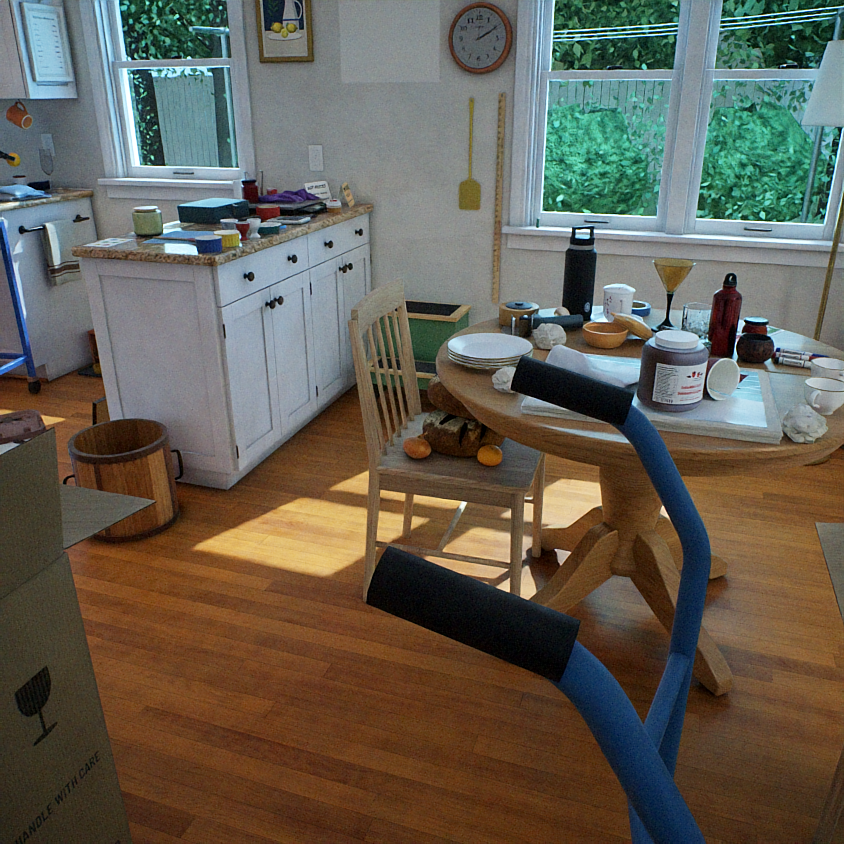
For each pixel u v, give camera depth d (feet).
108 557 8.117
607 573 6.894
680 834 1.261
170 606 7.336
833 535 3.869
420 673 6.480
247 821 5.152
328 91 11.454
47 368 13.065
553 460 10.243
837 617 7.142
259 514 8.947
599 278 11.203
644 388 5.085
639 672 6.479
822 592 7.504
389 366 11.362
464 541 8.395
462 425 6.860
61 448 10.634
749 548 8.241
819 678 6.395
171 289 8.486
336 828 5.102
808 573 7.804
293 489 9.512
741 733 5.849
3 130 13.593
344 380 11.859
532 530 8.036
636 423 2.148
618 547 6.832
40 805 3.981
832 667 6.517
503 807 5.251
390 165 11.574
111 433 8.863
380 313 6.998
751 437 4.812
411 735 5.849
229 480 9.521
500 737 5.828
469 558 6.872
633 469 5.048
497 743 5.774
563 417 5.171
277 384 9.851
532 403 5.225
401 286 7.343
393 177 11.629
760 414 5.020
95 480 8.084
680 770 5.531
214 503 9.190
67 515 4.363
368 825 5.123
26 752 3.844
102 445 8.837
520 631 1.200
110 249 8.454
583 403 2.157
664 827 1.259
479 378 5.899
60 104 13.018
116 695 6.242
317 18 11.102
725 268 10.594
